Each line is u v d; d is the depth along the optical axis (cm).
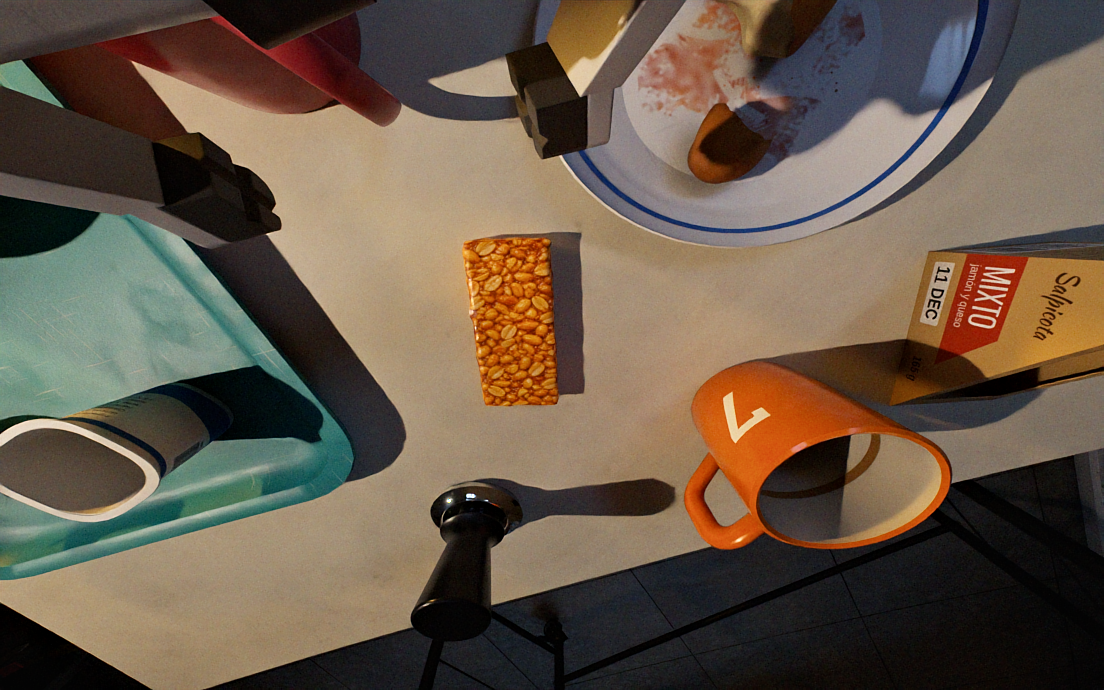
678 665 157.6
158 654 35.7
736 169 19.0
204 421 23.7
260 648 35.8
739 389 22.5
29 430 18.9
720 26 18.3
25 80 17.5
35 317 23.4
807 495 22.2
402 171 21.0
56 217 21.3
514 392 24.6
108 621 34.0
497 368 24.0
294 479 26.8
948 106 18.8
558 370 25.7
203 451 27.2
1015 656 156.5
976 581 140.8
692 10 18.1
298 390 23.5
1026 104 20.3
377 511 30.0
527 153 20.8
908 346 25.1
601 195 19.8
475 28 18.7
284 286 23.3
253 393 25.5
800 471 24.0
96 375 24.9
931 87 18.8
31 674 150.6
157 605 33.4
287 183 21.1
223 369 24.8
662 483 29.4
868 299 24.1
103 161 6.9
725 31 18.4
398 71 19.3
